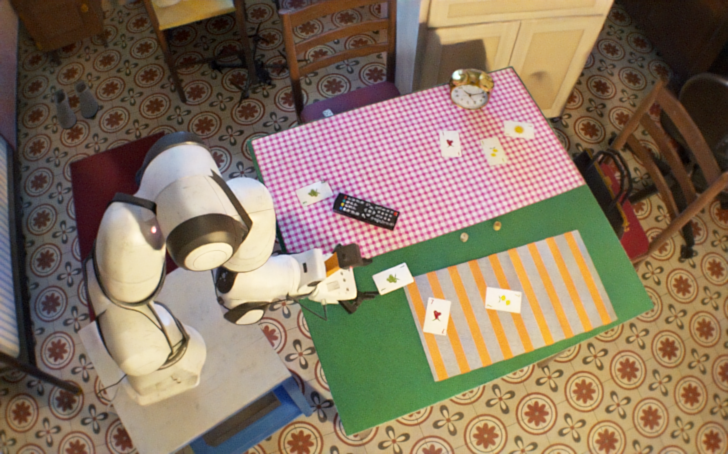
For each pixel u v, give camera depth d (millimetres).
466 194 1430
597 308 1288
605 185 1537
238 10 2171
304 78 2561
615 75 2591
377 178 1450
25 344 1655
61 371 1952
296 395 1505
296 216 1402
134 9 2803
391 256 1355
